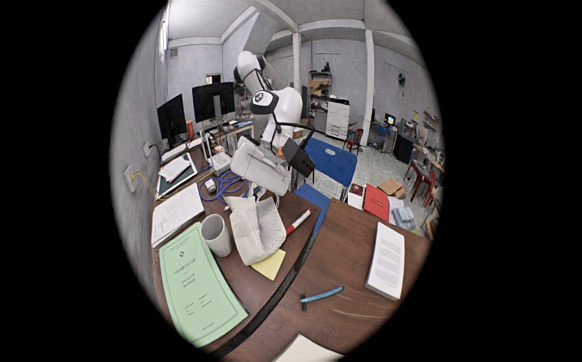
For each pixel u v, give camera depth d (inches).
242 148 10.40
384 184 36.62
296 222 12.76
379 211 19.82
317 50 139.66
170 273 4.83
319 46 134.22
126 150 5.76
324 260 9.03
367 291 4.66
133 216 4.96
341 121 117.89
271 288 7.27
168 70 73.96
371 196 24.69
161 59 37.43
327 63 129.35
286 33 126.60
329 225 12.48
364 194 27.96
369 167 76.88
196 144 36.52
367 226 10.85
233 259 9.34
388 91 87.40
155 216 9.79
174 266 5.72
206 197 16.55
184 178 19.65
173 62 75.58
